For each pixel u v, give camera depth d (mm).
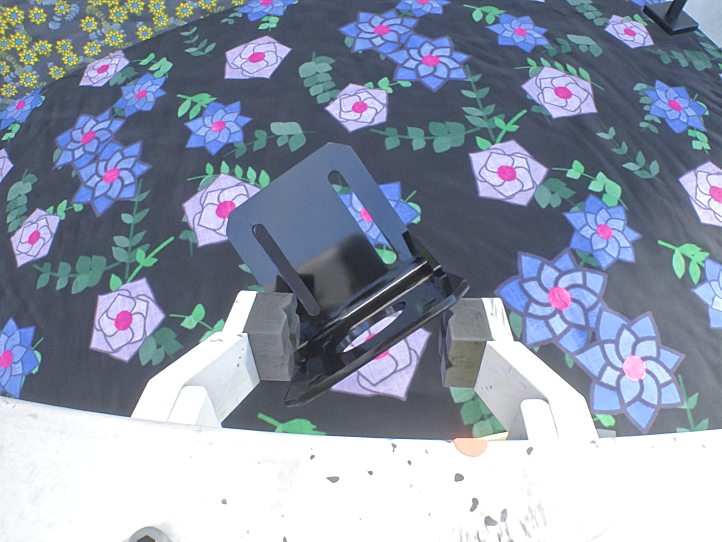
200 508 56
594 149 410
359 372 335
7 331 369
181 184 425
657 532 50
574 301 346
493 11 512
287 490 59
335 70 478
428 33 497
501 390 94
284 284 137
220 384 94
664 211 375
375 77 469
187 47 522
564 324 339
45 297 382
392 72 471
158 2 503
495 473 60
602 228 372
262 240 390
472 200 393
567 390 81
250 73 488
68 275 390
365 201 135
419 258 133
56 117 492
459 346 96
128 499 56
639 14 505
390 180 408
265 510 56
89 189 434
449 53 480
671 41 480
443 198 396
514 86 451
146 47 533
